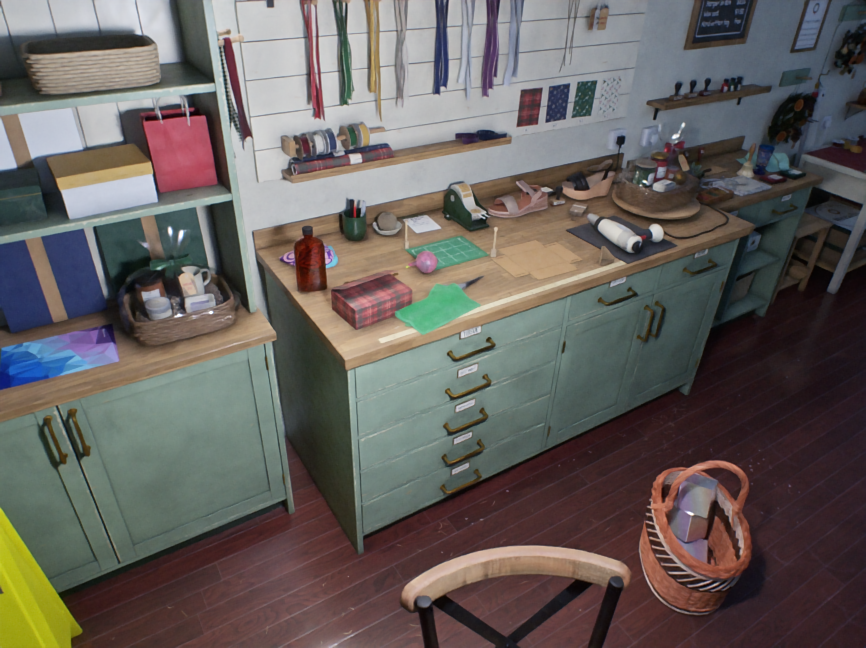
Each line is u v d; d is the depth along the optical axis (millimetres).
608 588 1198
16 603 1428
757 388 3085
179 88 1577
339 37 2015
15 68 1616
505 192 2715
